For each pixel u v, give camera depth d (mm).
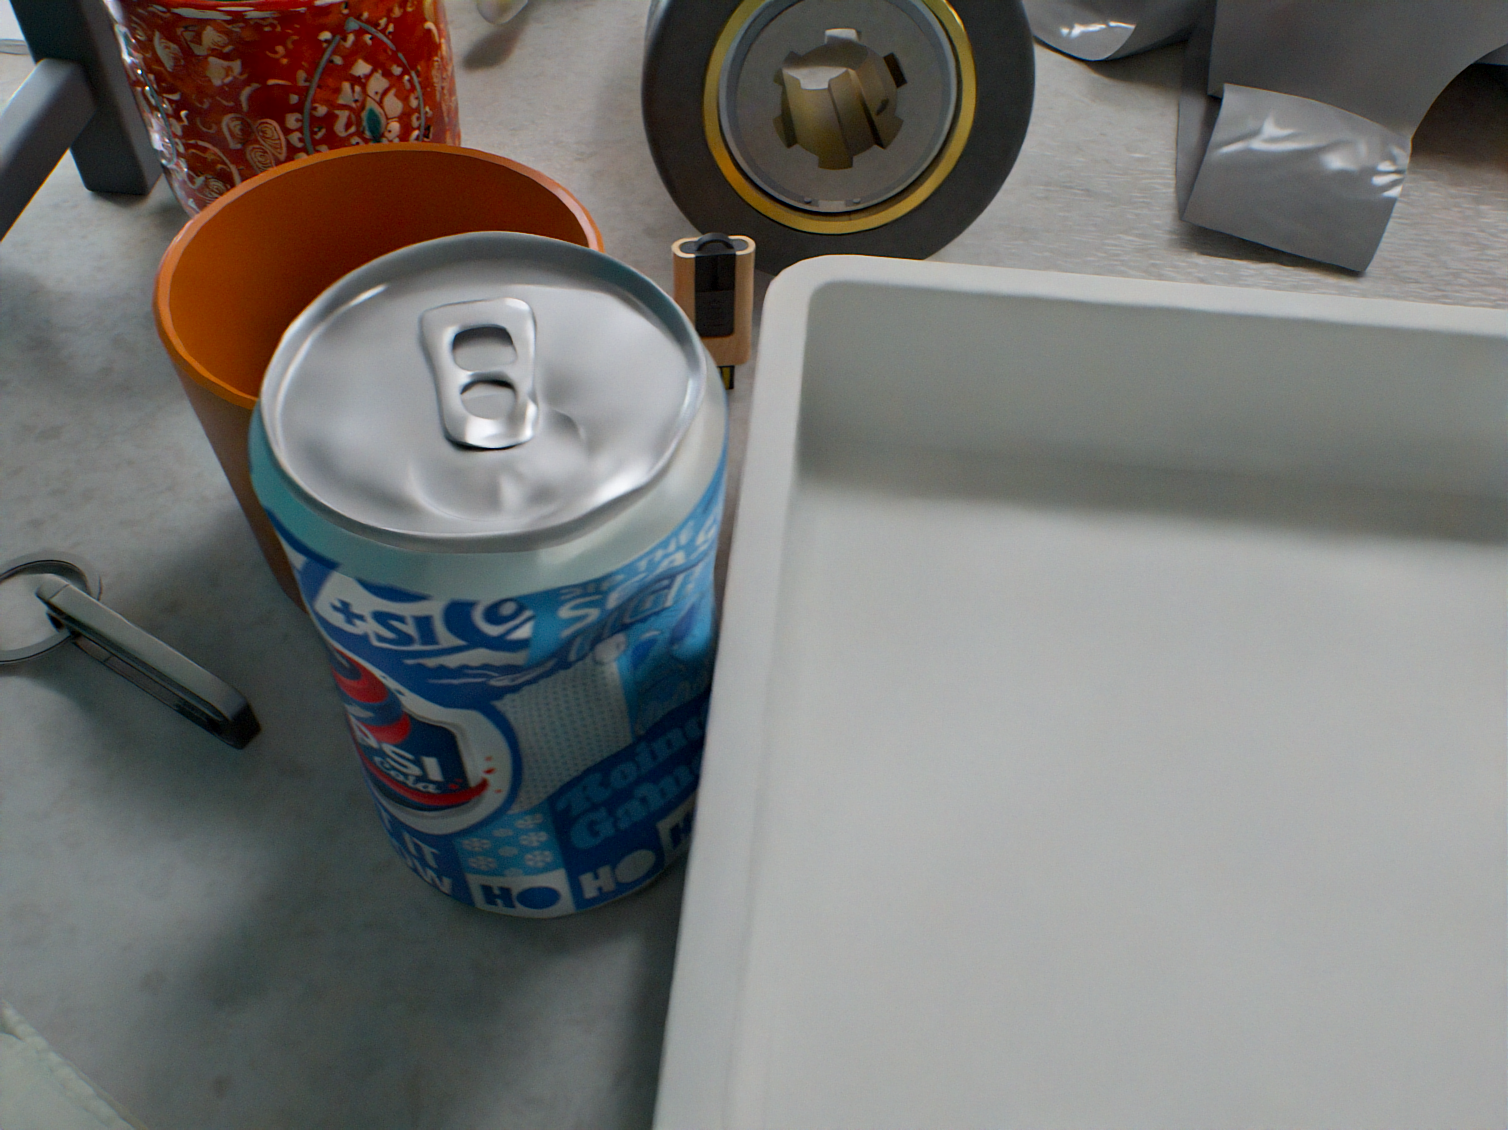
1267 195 396
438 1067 243
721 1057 196
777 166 351
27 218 396
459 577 179
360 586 183
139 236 392
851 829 272
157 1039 245
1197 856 271
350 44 325
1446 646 306
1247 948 259
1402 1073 244
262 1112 237
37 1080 234
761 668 240
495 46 464
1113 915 262
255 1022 247
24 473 332
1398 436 332
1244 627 308
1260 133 398
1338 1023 250
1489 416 324
